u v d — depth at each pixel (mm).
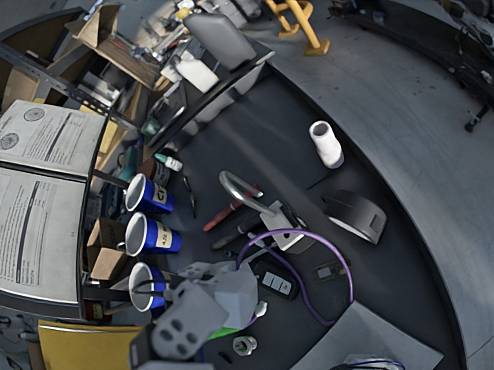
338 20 1570
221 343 281
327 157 258
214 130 480
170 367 57
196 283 149
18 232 138
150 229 340
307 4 1299
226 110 484
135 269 317
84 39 551
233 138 430
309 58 1585
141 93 983
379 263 209
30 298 115
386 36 1182
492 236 482
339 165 278
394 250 203
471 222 594
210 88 546
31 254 141
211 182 420
